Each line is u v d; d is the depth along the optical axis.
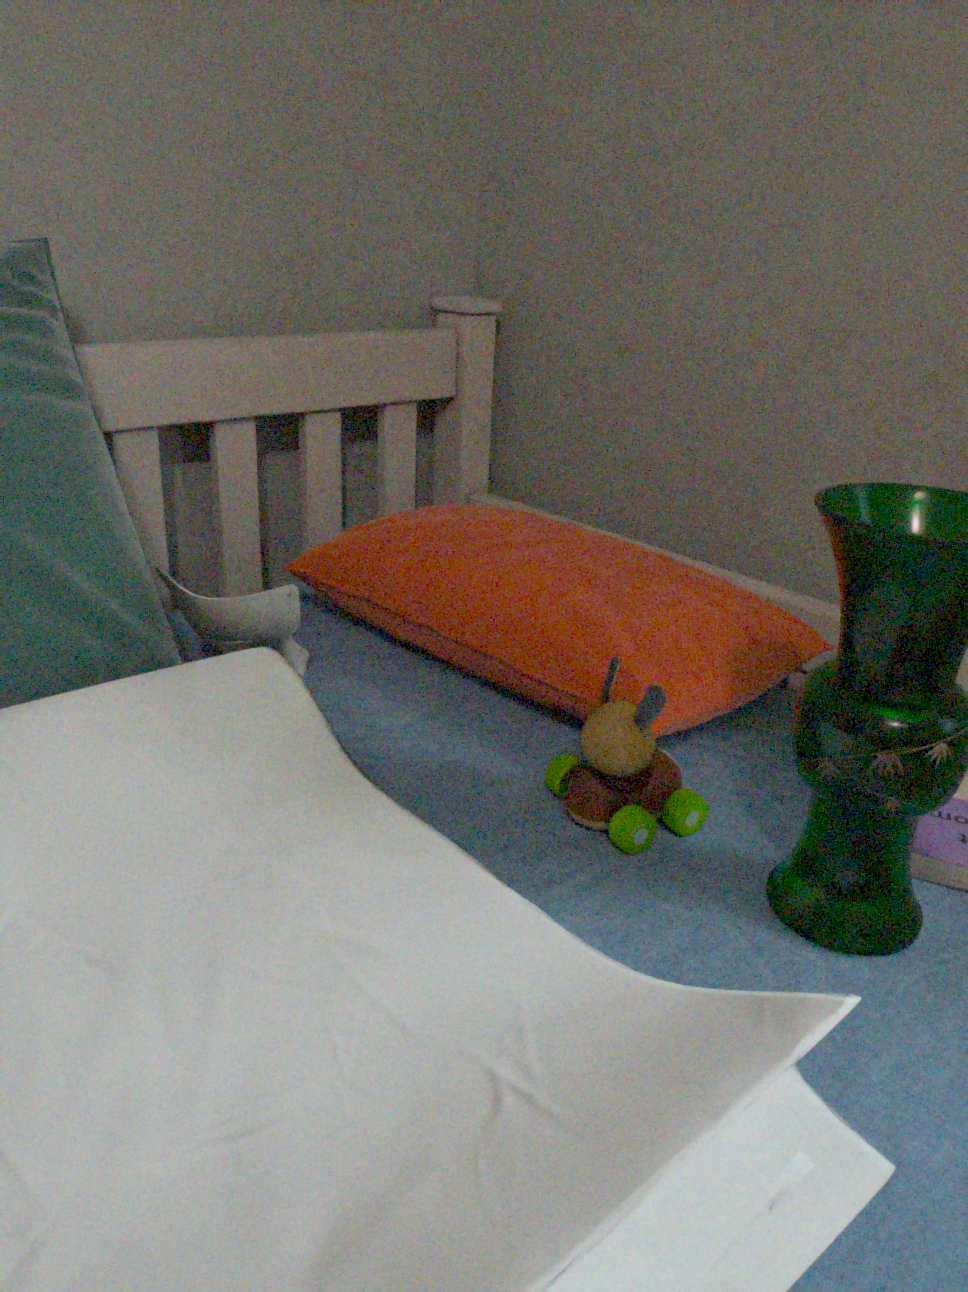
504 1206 0.346
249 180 1.050
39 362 0.807
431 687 0.877
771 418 1.020
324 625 1.003
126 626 0.781
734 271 1.013
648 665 0.738
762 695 0.907
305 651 0.870
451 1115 0.416
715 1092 0.374
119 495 0.823
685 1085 0.386
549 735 0.805
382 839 0.618
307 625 1.002
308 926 0.540
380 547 0.931
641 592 0.815
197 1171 0.397
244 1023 0.477
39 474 0.766
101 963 0.512
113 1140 0.414
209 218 1.035
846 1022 0.532
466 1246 0.330
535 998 0.496
